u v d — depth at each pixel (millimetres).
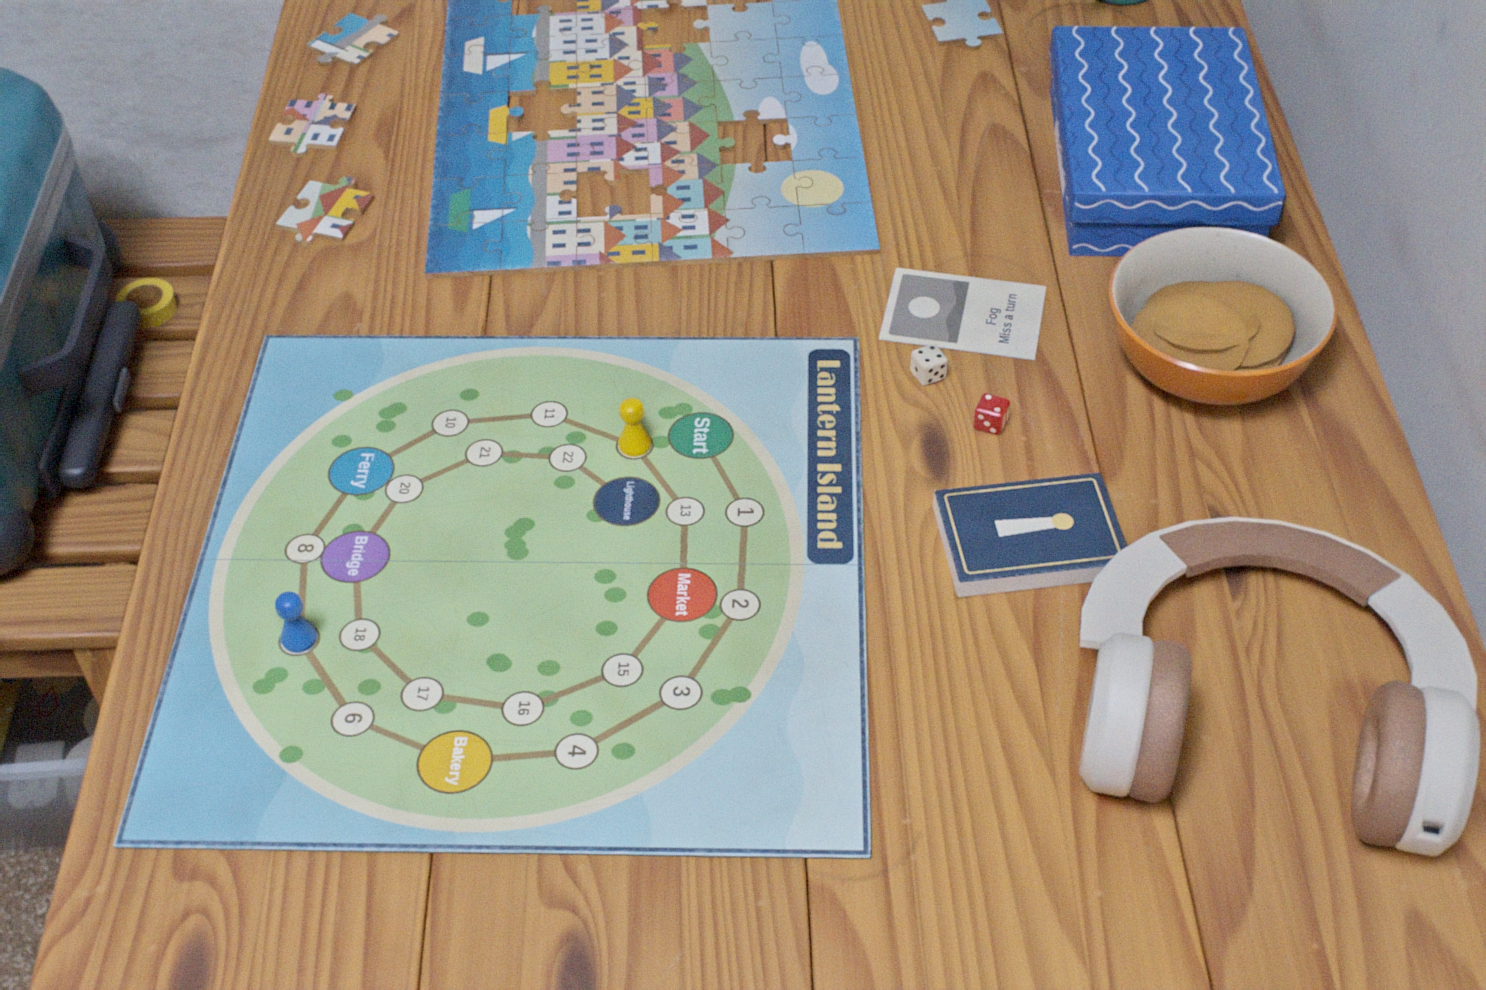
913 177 1155
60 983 791
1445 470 1018
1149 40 1163
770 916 805
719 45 1251
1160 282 1046
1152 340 1013
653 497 972
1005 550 928
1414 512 957
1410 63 1051
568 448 998
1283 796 841
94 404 1416
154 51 1561
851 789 846
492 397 1026
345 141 1193
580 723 874
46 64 1568
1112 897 808
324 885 821
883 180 1154
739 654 900
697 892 814
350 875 824
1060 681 888
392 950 798
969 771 854
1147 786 806
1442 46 1003
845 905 808
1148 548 918
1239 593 923
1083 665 894
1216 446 992
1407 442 992
